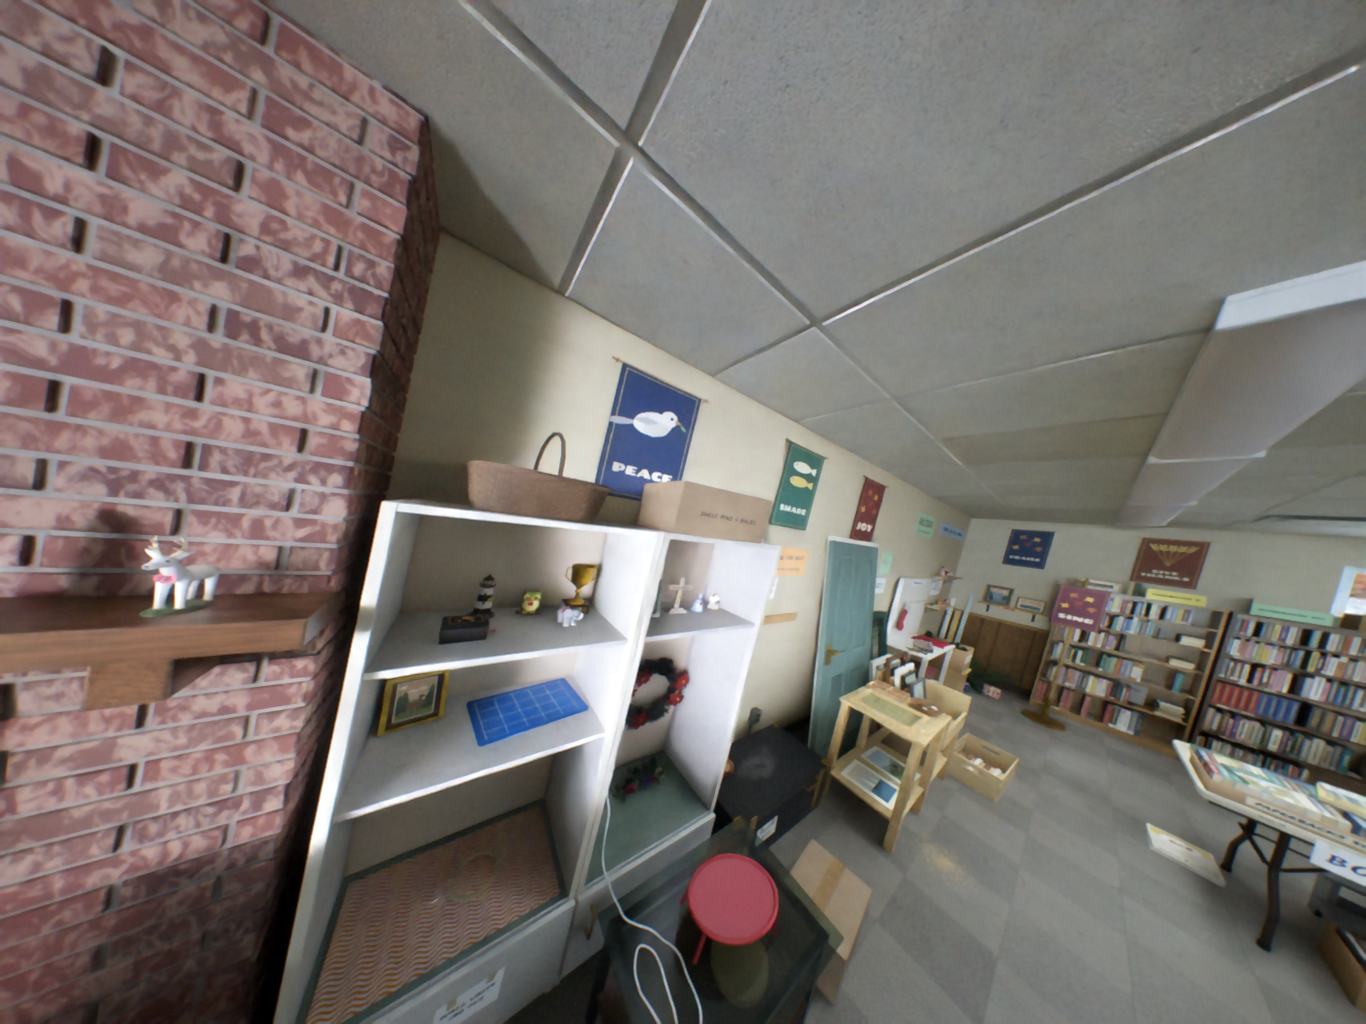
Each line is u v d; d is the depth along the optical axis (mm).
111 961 485
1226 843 1816
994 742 2524
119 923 483
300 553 525
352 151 481
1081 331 785
